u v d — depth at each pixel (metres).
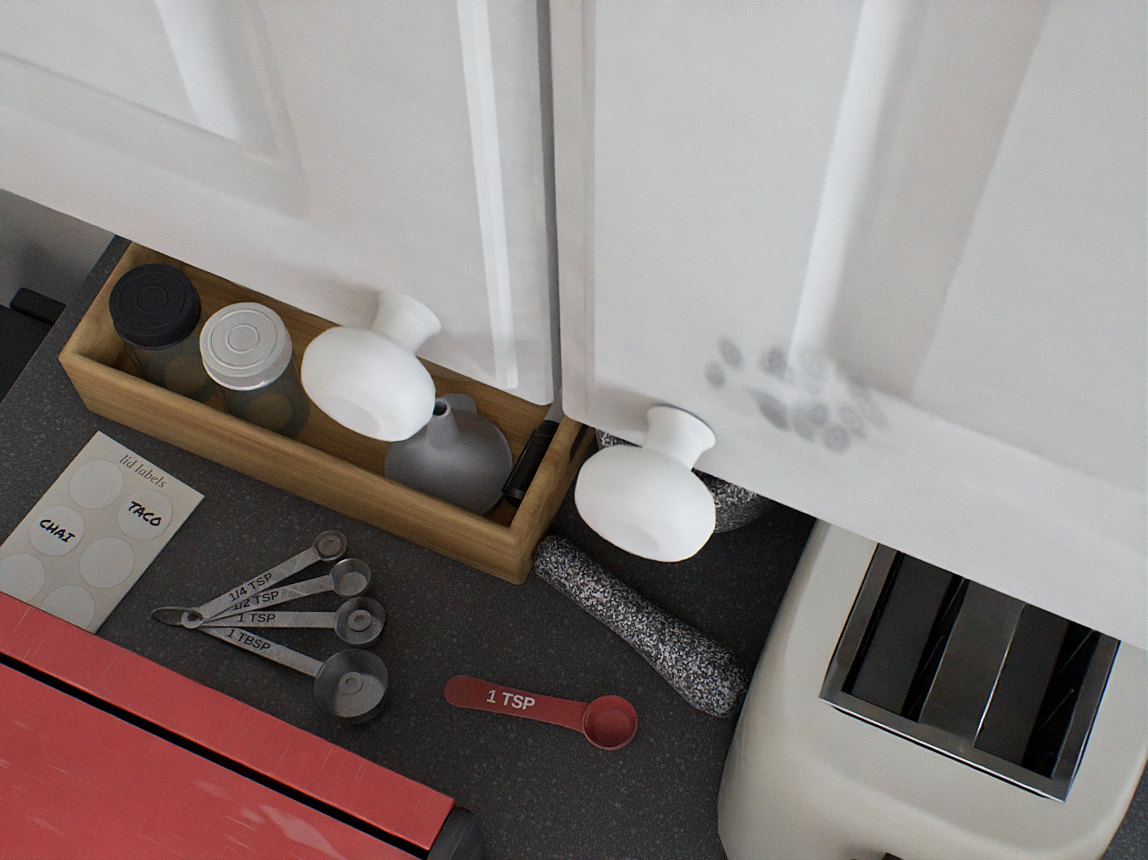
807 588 0.719
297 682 0.900
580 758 0.881
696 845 0.861
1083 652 0.734
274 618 0.905
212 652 0.907
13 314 1.367
